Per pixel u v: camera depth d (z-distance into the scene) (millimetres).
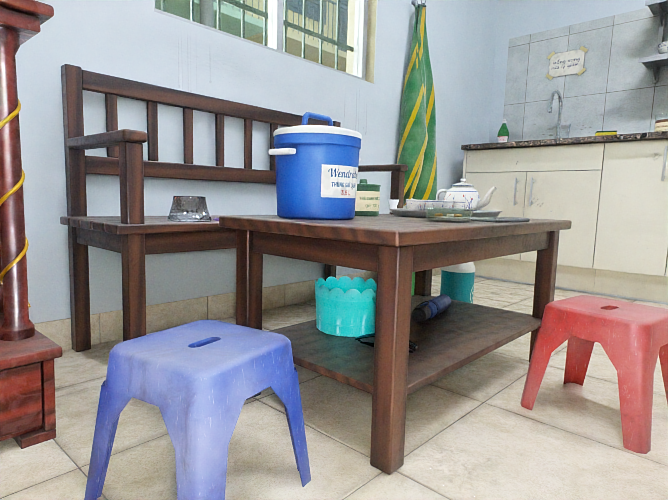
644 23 2793
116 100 1465
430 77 2643
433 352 1075
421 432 1002
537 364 1119
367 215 1294
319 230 872
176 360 671
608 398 1213
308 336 1170
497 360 1471
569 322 1067
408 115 2553
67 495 771
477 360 1465
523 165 2764
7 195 926
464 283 1745
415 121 2546
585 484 840
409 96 2554
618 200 2446
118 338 1573
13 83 921
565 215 2624
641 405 955
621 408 977
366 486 811
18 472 831
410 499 780
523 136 3301
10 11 873
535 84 3226
